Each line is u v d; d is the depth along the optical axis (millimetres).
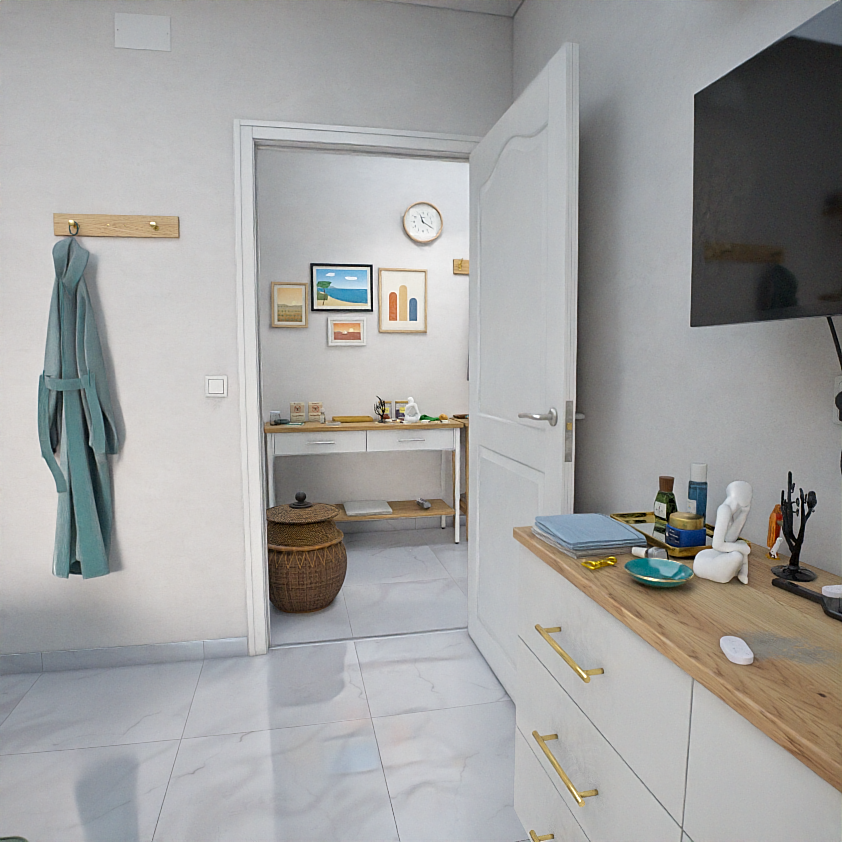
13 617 2198
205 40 2166
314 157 3906
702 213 1037
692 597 906
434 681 2197
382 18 2293
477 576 2443
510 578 2054
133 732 1866
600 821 963
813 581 960
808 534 1062
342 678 2219
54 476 2049
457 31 2359
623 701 892
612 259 1714
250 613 2371
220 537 2338
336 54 2269
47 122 2079
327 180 3937
